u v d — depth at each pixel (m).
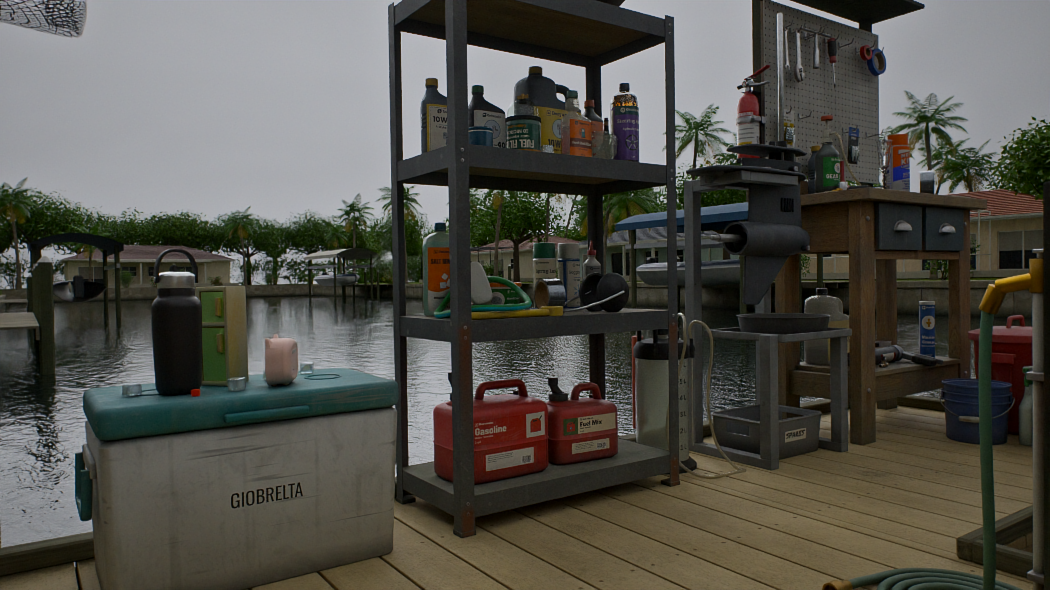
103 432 1.262
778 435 2.223
